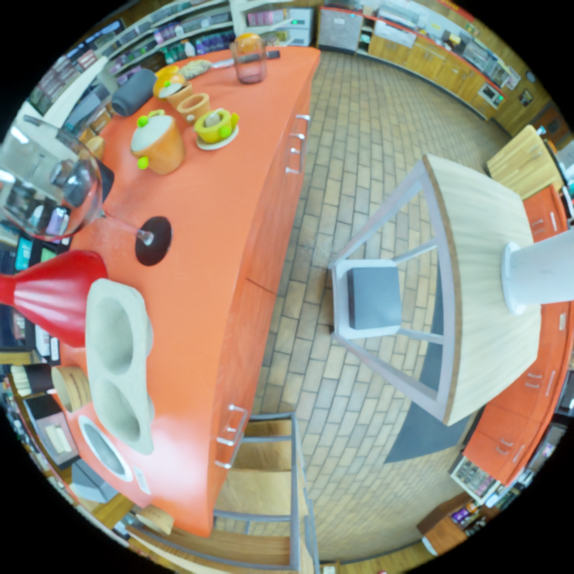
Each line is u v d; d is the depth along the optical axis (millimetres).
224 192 217
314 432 937
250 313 415
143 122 137
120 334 189
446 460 804
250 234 217
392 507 724
